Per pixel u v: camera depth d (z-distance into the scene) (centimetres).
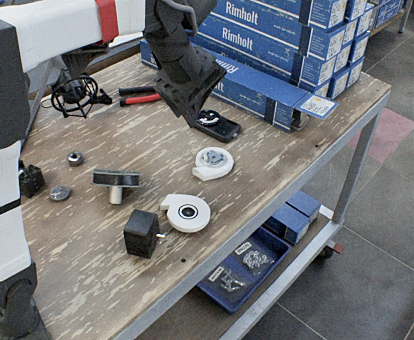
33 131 97.4
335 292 155.9
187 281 72.9
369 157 214.1
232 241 79.6
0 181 45.3
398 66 287.5
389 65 287.8
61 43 43.9
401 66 287.7
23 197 82.0
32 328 60.0
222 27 110.6
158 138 96.6
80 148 93.4
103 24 46.9
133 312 65.0
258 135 98.4
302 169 90.9
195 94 66.8
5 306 53.3
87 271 70.2
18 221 50.2
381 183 200.0
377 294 155.2
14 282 53.2
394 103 252.1
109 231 76.7
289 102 95.7
